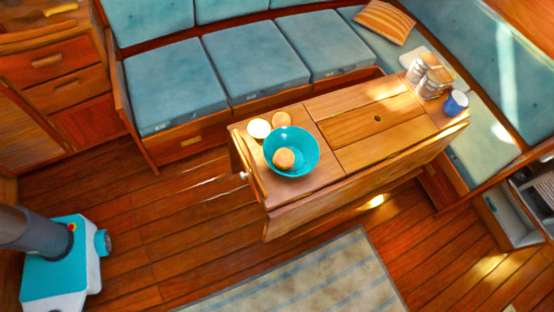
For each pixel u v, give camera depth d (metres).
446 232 1.654
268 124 0.958
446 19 1.671
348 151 0.975
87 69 1.137
